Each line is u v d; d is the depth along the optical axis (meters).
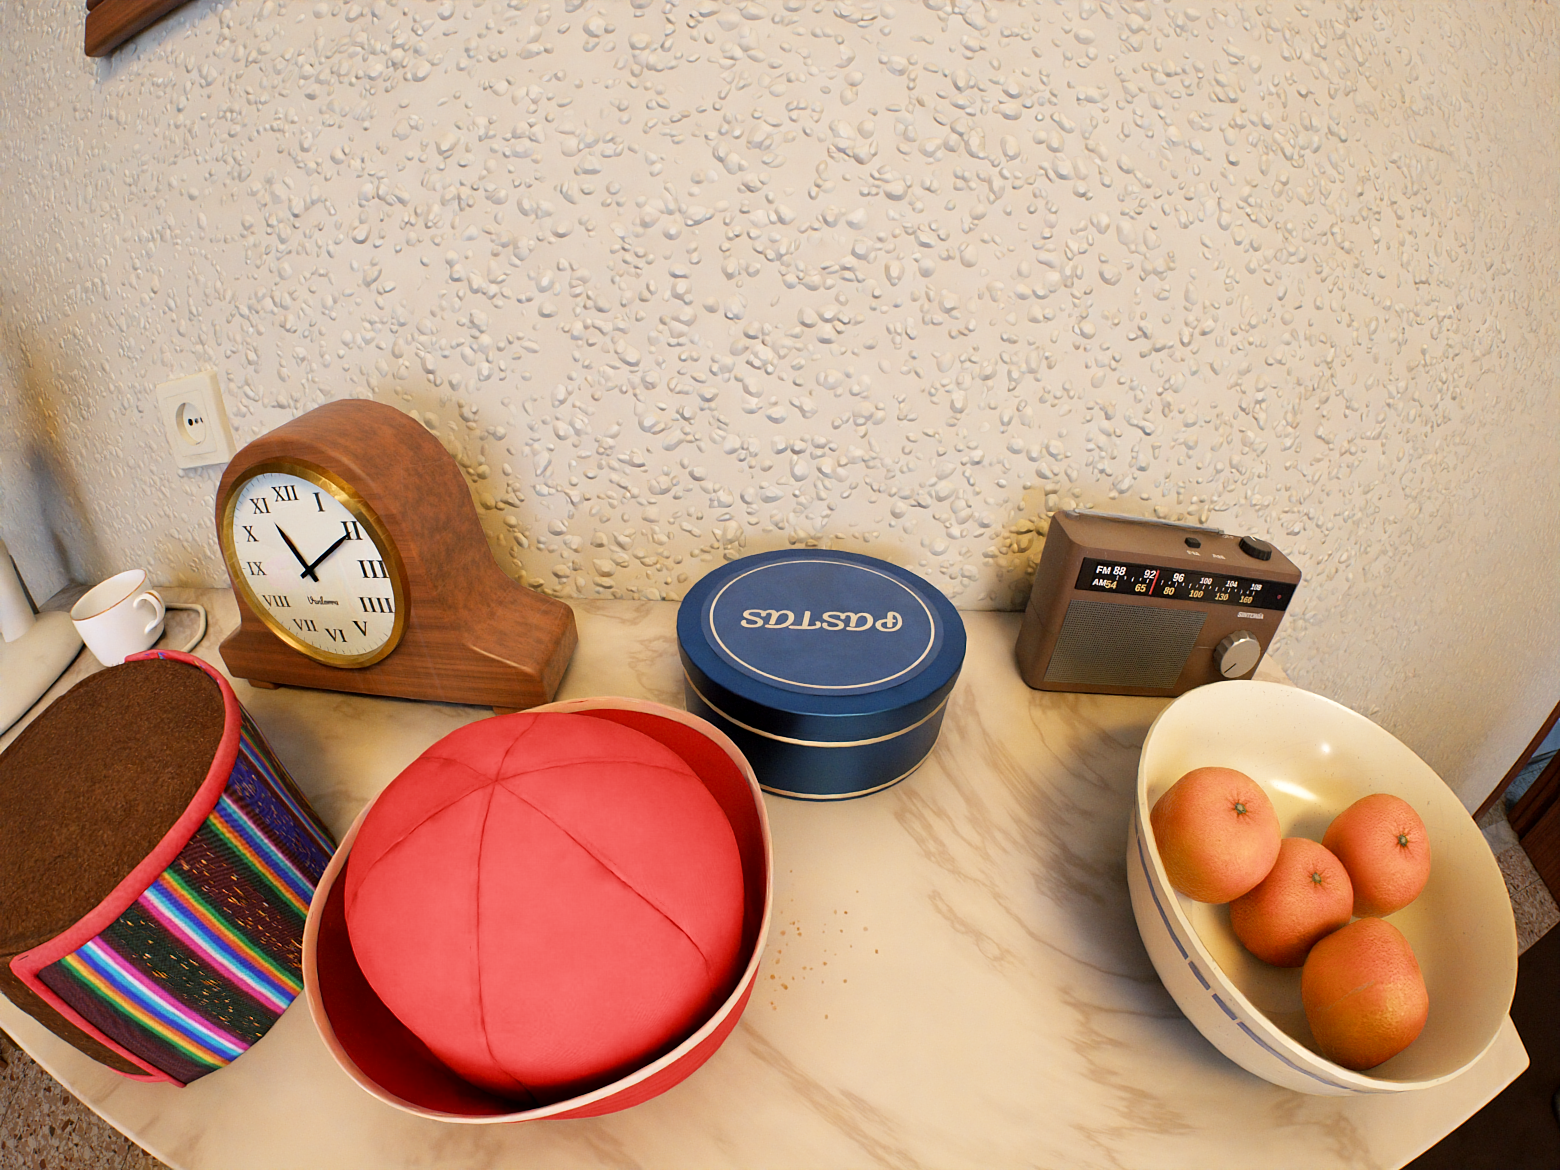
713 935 0.177
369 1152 0.138
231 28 0.202
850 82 0.258
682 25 0.241
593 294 0.336
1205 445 0.360
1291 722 0.247
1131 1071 0.166
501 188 0.297
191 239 0.291
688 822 0.193
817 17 0.236
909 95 0.260
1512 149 0.149
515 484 0.409
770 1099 0.174
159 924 0.129
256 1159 0.121
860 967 0.220
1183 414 0.350
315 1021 0.139
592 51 0.250
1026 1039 0.186
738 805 0.255
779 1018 0.202
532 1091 0.157
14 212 0.233
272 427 0.383
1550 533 0.337
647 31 0.243
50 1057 0.112
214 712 0.198
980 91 0.253
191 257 0.299
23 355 0.319
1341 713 0.229
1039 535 0.412
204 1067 0.140
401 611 0.288
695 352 0.355
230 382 0.360
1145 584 0.307
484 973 0.141
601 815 0.175
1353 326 0.288
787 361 0.356
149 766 0.164
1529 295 0.215
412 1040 0.177
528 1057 0.139
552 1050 0.140
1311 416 0.334
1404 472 0.343
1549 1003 0.153
